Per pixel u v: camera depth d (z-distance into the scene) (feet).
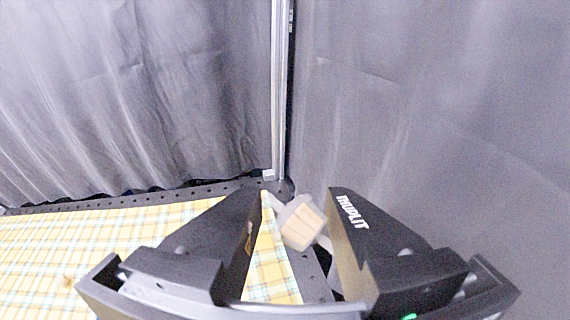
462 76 0.251
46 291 0.590
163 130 1.369
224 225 0.255
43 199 1.191
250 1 1.030
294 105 1.431
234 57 1.251
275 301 0.942
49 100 0.797
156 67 1.093
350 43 0.628
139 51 0.959
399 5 0.397
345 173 0.861
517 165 0.205
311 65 0.907
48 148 0.969
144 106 1.170
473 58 0.221
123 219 1.282
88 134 1.094
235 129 1.601
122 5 0.728
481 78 0.221
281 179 1.859
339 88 0.806
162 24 0.921
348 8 0.594
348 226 0.248
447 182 0.342
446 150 0.324
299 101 1.343
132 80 1.023
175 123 1.402
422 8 0.334
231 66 1.282
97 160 1.221
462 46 0.233
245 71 1.346
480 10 0.177
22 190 0.983
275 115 1.419
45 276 0.664
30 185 1.044
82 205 1.297
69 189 1.243
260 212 0.384
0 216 0.853
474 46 0.211
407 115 0.465
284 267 1.140
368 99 0.630
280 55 1.175
